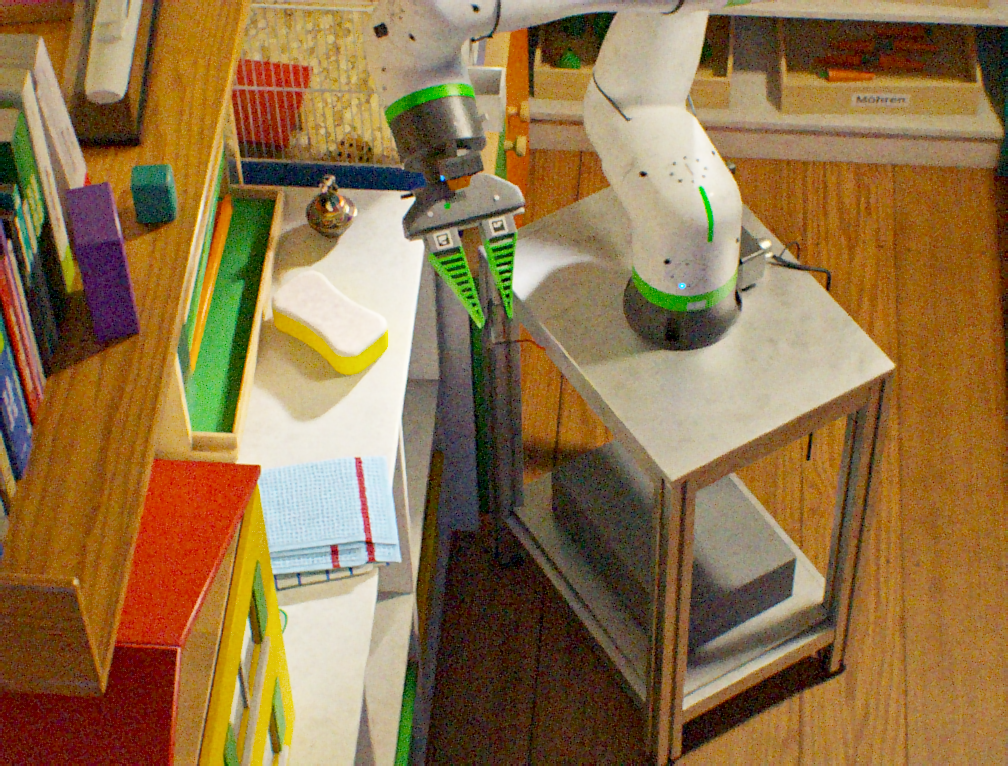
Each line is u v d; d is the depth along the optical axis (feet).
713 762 12.123
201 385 10.219
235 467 8.178
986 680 12.386
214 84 7.982
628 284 10.934
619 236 11.176
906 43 14.698
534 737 12.232
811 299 10.918
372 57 9.359
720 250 10.376
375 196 10.954
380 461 9.986
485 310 11.417
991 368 13.652
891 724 12.237
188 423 9.914
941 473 13.205
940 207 14.419
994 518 13.012
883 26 14.883
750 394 10.588
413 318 10.539
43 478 6.994
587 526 12.116
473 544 12.974
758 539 11.945
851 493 11.279
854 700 12.329
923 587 12.747
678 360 10.714
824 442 13.351
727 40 14.831
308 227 10.845
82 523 6.892
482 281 11.283
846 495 11.378
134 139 7.785
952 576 12.786
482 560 12.909
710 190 10.210
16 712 6.973
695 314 10.628
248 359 10.224
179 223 7.601
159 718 6.948
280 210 10.779
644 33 10.330
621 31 10.412
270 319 10.515
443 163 9.050
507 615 12.690
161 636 7.022
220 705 7.678
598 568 12.234
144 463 7.022
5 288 6.756
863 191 14.511
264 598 8.360
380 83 9.340
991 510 13.045
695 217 10.196
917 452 13.296
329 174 11.310
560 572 12.276
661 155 10.343
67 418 7.128
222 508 7.865
